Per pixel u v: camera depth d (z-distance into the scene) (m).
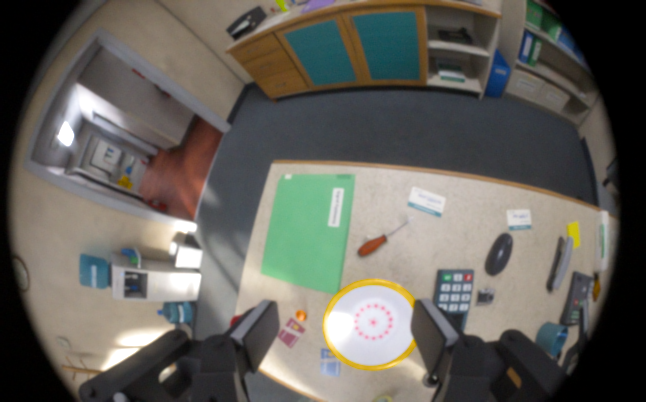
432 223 0.381
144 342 1.135
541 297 0.178
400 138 1.225
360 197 0.472
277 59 1.261
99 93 1.069
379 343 0.344
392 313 0.357
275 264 0.507
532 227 0.247
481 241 0.316
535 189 0.257
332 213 0.481
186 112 2.594
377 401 0.274
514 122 0.822
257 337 0.066
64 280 0.436
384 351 0.320
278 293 0.489
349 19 0.780
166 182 2.677
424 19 0.618
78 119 1.347
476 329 0.258
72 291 0.497
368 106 1.407
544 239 0.217
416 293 0.353
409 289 0.363
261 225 0.575
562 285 0.135
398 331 0.333
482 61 0.746
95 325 0.635
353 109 1.458
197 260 1.685
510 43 0.457
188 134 2.740
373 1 0.619
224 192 1.824
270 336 0.079
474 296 0.289
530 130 0.733
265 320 0.076
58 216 0.462
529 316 0.183
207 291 1.582
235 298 1.422
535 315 0.171
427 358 0.052
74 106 0.908
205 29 1.243
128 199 2.369
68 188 0.558
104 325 0.740
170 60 1.187
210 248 1.704
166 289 1.283
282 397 0.990
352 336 0.372
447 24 0.773
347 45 1.018
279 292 0.488
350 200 0.471
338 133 1.449
